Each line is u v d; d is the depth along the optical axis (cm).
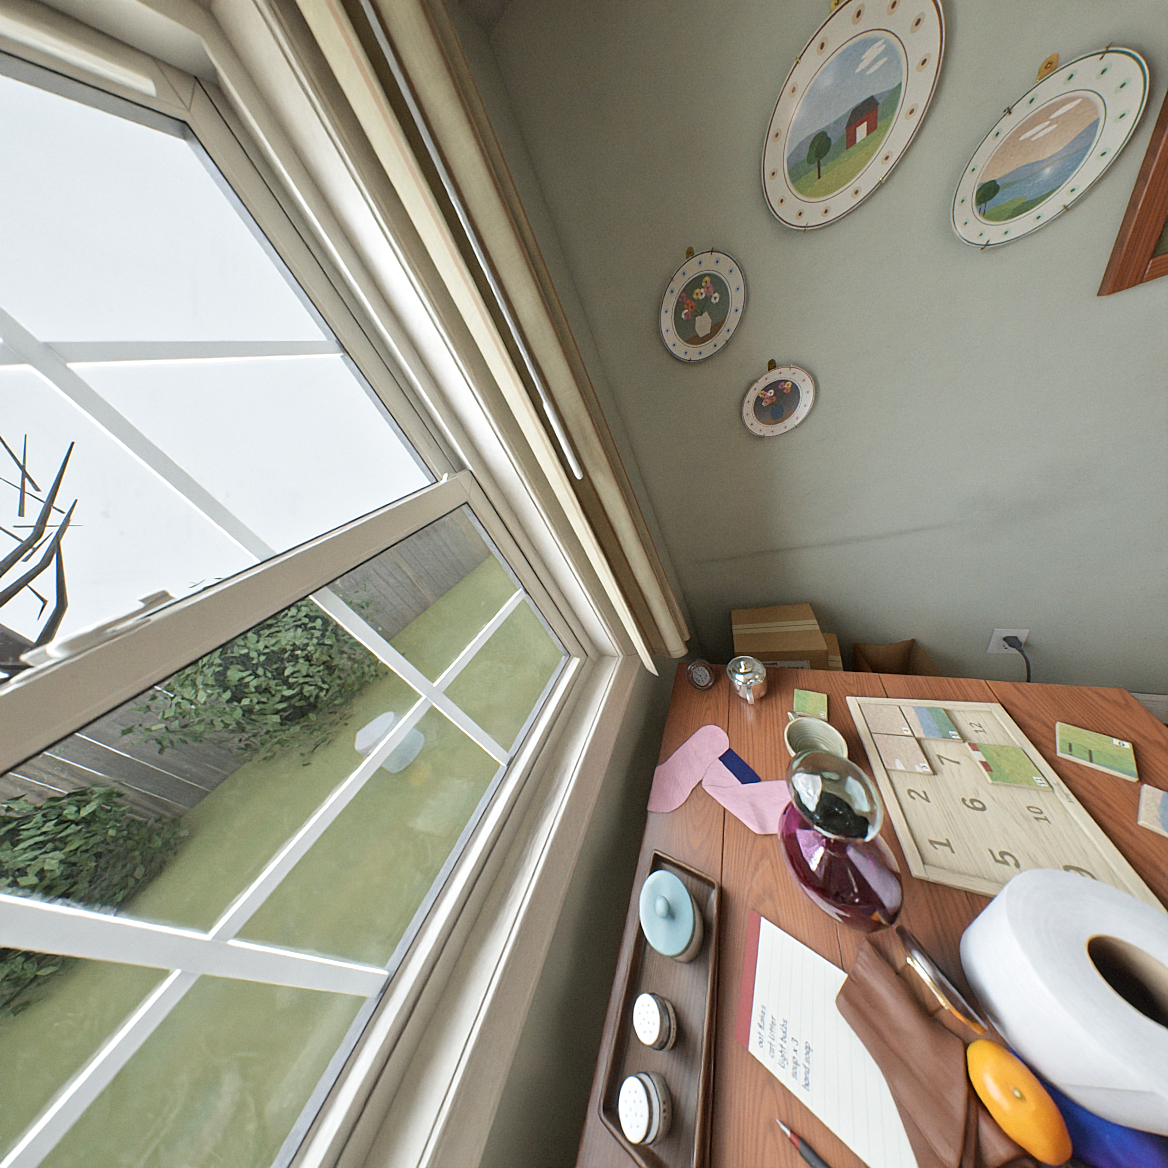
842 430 76.9
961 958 36.2
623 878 65.6
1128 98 41.6
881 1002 35.2
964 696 56.8
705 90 54.8
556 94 61.5
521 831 50.6
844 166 53.5
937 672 91.4
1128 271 48.8
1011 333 58.2
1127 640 81.0
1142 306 51.4
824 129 52.1
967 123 47.7
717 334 73.8
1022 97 44.0
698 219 64.5
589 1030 51.2
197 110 31.9
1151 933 23.1
